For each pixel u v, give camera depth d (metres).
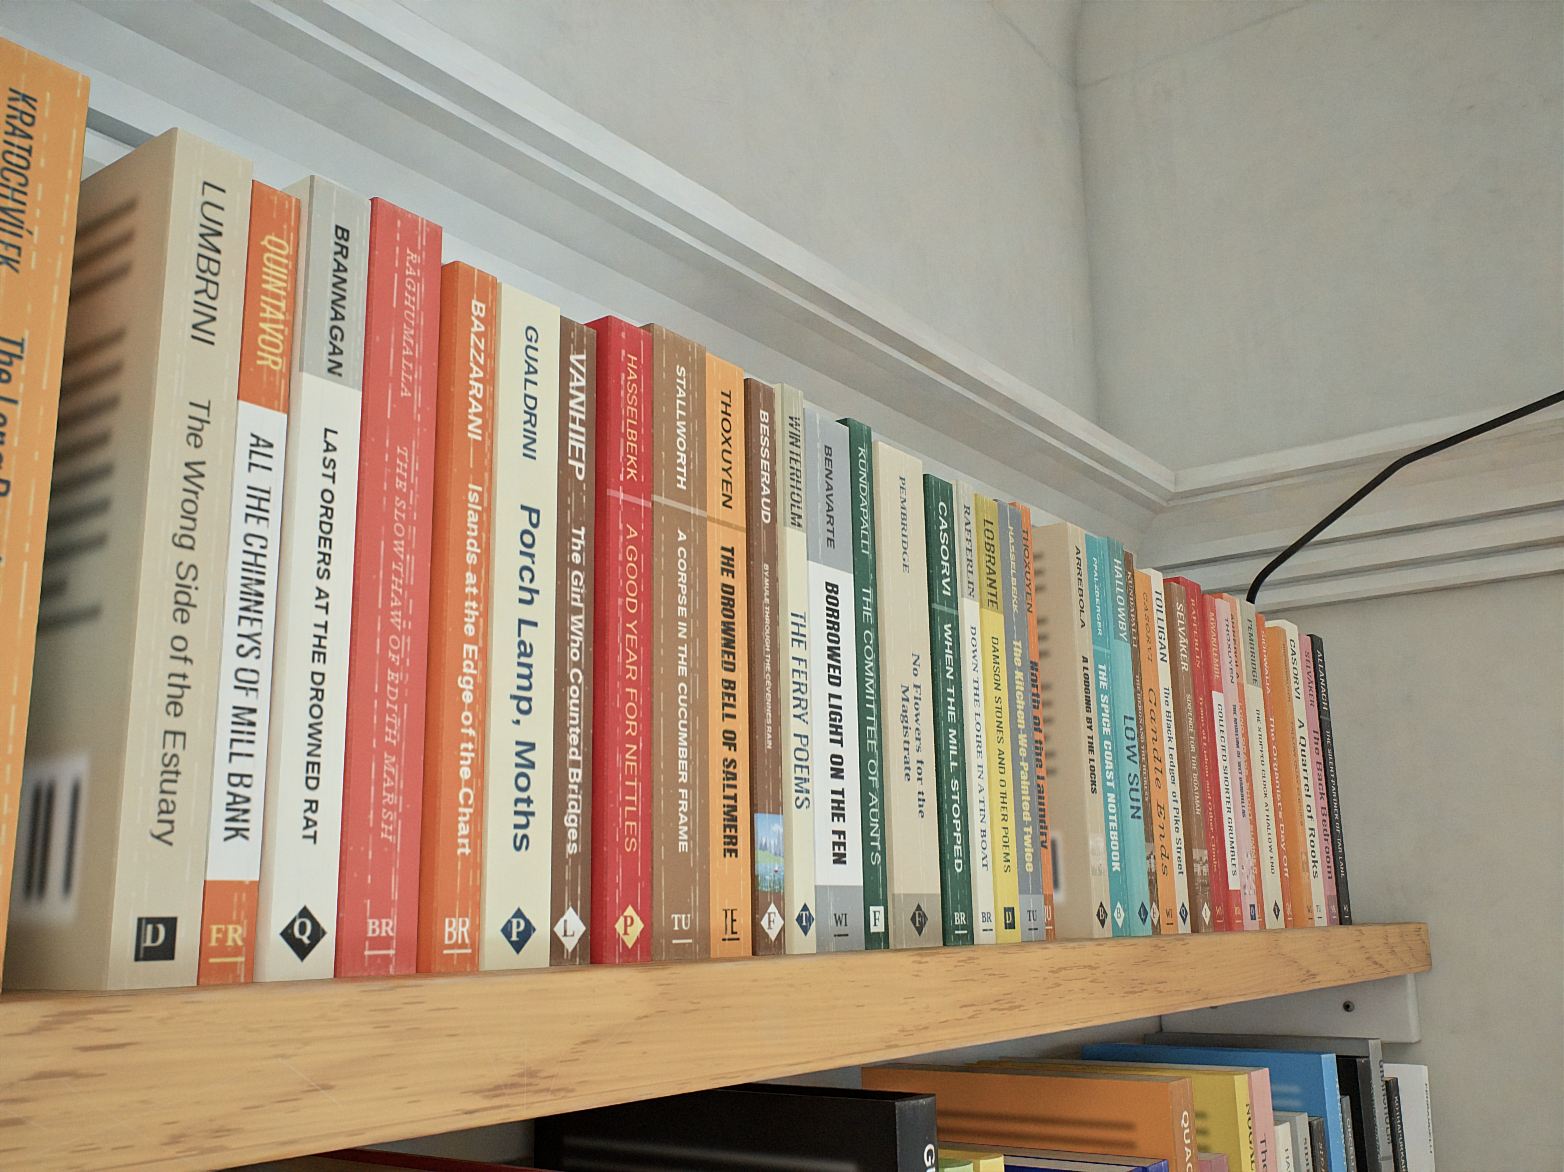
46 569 0.297
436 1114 0.284
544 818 0.351
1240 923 0.724
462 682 0.335
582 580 0.378
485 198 0.545
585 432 0.388
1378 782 0.964
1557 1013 0.880
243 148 0.478
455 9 0.619
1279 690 0.836
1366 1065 0.805
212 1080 0.247
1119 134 1.165
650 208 0.578
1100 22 1.184
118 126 0.448
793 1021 0.380
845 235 0.857
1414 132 1.024
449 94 0.496
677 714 0.398
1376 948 0.827
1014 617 0.571
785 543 0.452
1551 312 0.950
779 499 0.456
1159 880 0.655
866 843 0.467
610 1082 0.323
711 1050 0.352
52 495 0.301
